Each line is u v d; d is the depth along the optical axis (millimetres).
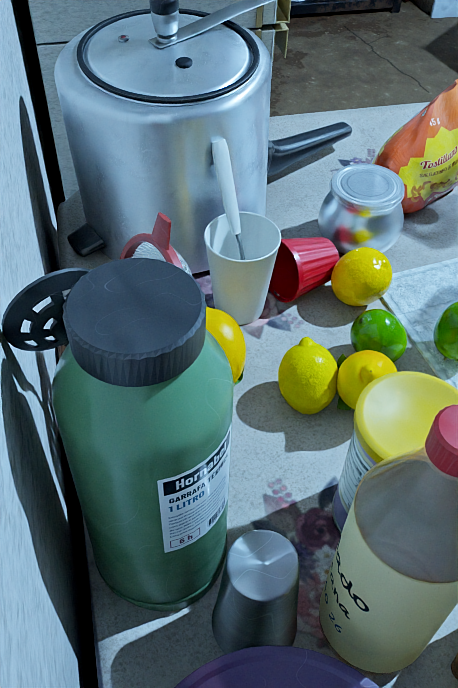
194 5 878
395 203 779
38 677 347
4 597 295
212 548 504
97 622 521
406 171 854
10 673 285
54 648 413
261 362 723
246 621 473
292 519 605
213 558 520
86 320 349
